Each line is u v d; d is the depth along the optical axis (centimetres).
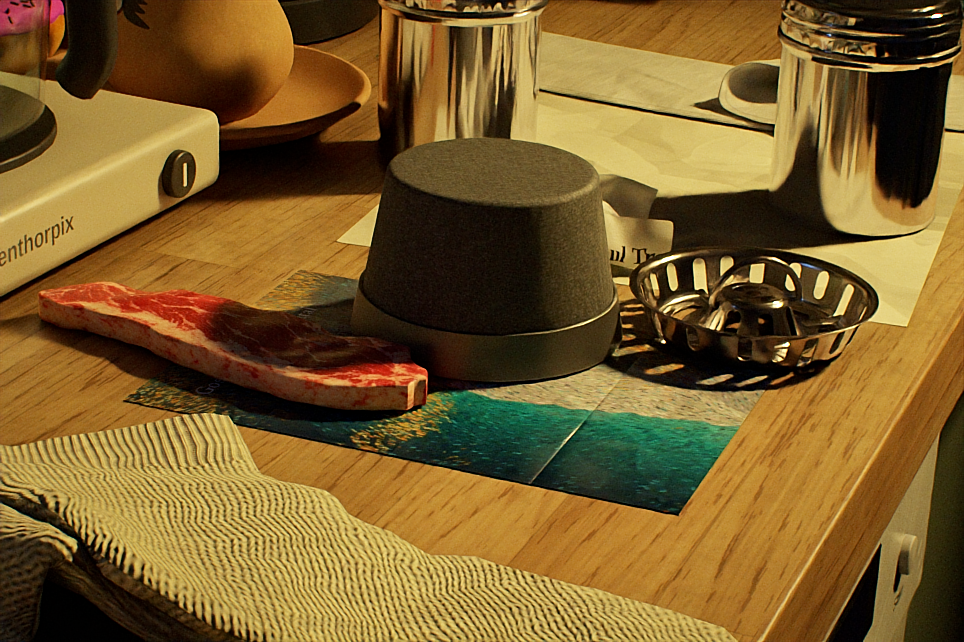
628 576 60.4
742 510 64.3
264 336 71.9
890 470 70.9
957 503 122.4
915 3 83.9
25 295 77.4
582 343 72.7
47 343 73.6
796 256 79.4
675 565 61.1
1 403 69.1
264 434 67.8
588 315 73.0
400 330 72.4
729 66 106.9
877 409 71.2
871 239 85.8
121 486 60.3
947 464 116.2
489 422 69.1
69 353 72.9
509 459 66.8
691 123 98.8
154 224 84.4
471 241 71.0
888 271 82.7
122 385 70.7
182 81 91.8
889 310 79.1
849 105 83.9
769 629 58.2
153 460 63.8
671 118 99.4
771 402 71.4
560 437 68.3
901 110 83.9
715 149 95.5
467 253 71.1
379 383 69.1
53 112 84.6
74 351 73.1
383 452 66.9
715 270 79.6
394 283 72.6
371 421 68.9
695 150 95.3
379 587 57.2
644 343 75.4
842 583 66.6
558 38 110.4
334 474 65.5
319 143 94.3
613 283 76.0
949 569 124.2
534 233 71.1
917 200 85.9
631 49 109.1
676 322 73.7
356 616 55.8
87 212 78.8
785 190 86.8
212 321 73.0
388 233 72.8
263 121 94.7
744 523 63.6
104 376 71.3
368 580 57.3
